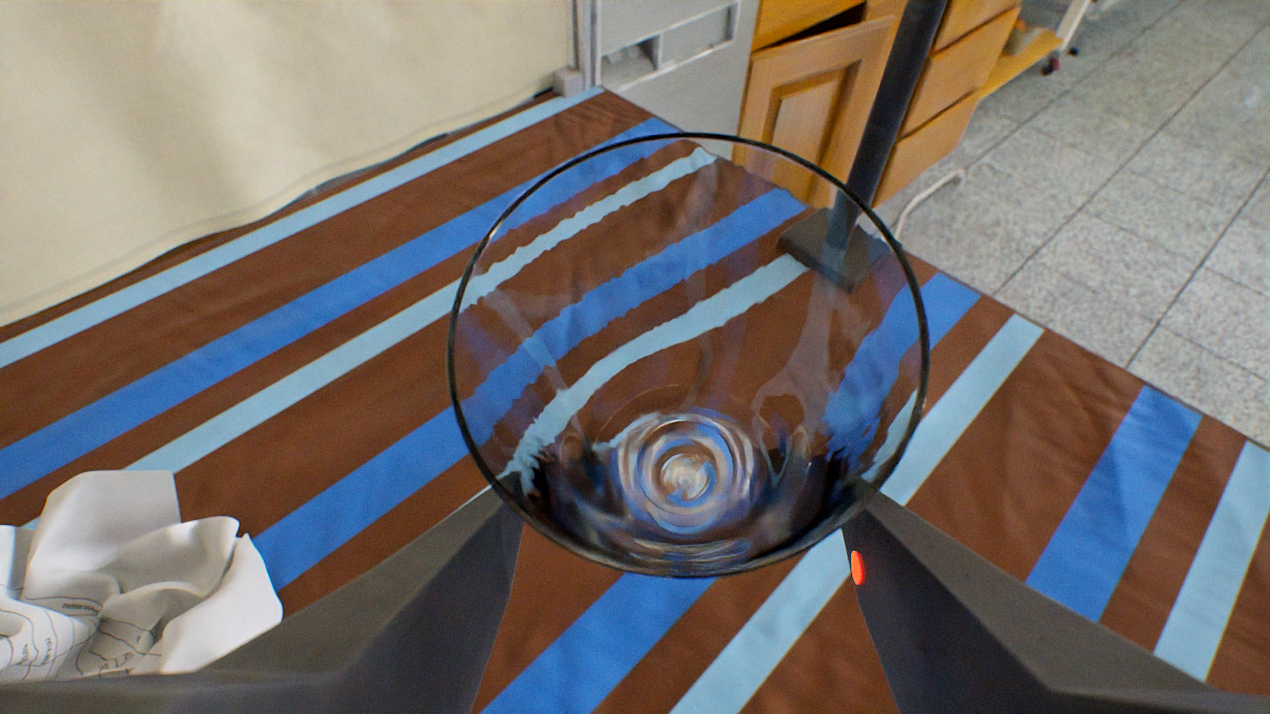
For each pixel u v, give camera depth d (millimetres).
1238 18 2791
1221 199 1925
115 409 343
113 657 261
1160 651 281
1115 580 301
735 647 276
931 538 95
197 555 283
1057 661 69
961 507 323
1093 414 362
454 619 95
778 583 295
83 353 366
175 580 284
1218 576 304
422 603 86
